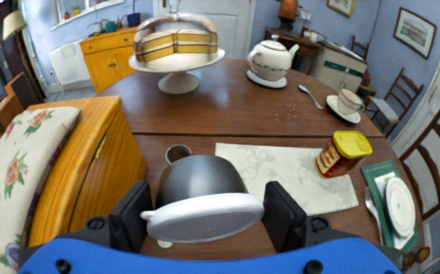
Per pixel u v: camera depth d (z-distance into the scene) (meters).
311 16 1.281
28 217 0.052
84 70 1.623
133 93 0.436
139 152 0.235
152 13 1.322
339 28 1.304
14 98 0.632
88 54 1.233
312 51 1.218
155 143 0.310
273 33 1.231
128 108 0.386
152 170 0.267
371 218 0.184
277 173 0.269
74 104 0.156
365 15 1.046
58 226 0.063
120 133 0.176
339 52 1.100
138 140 0.313
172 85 0.433
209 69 0.556
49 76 1.640
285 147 0.313
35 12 0.800
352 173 0.264
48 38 1.194
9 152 0.070
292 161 0.287
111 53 1.275
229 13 1.366
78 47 1.369
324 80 1.365
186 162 0.093
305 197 0.234
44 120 0.105
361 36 1.288
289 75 0.573
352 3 0.994
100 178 0.131
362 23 1.147
